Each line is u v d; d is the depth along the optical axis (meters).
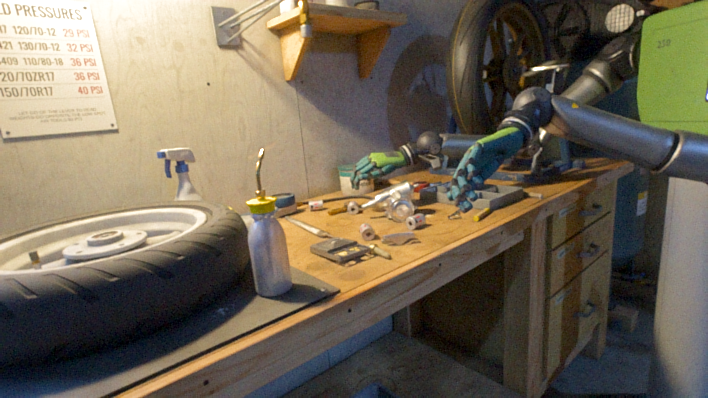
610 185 1.465
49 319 0.454
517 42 1.472
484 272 1.386
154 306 0.510
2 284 0.459
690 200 0.967
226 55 1.102
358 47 1.390
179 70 1.026
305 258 0.797
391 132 1.564
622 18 1.679
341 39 1.352
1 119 0.813
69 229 0.748
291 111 1.259
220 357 0.488
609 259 1.630
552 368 1.309
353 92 1.415
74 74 0.882
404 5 1.527
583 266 1.382
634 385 1.545
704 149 0.620
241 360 0.505
